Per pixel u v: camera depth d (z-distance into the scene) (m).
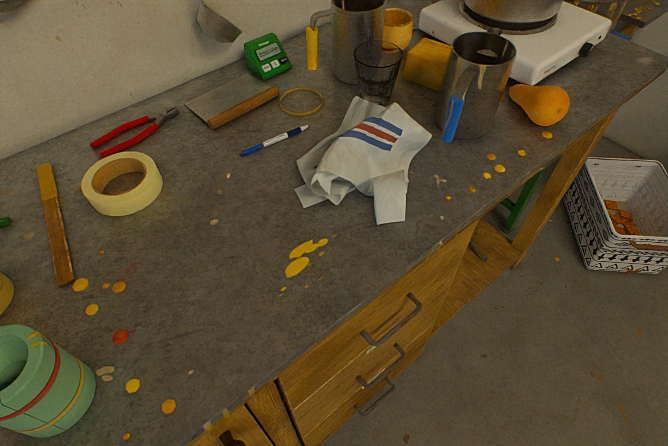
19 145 0.724
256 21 0.870
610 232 1.383
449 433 1.219
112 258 0.590
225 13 0.816
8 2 0.540
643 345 1.372
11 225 0.629
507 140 0.731
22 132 0.714
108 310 0.542
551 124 0.735
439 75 0.797
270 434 0.794
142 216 0.636
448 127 0.656
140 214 0.639
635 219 1.675
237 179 0.681
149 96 0.821
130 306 0.545
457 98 0.625
